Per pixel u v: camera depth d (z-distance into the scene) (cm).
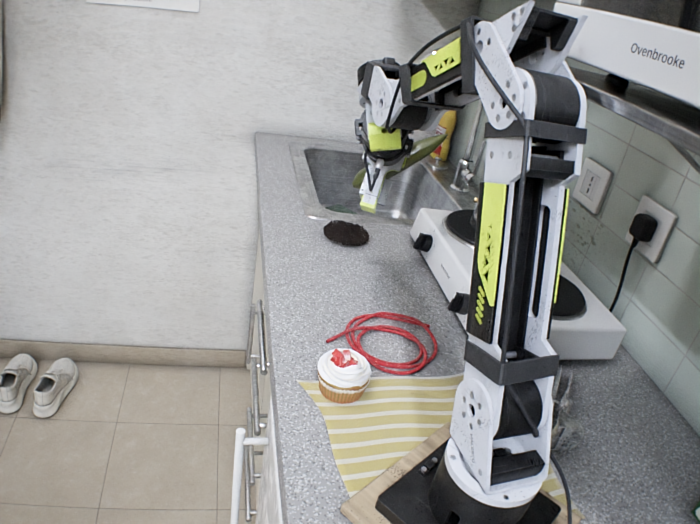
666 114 37.1
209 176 160.9
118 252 168.4
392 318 82.7
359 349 73.9
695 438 69.0
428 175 150.4
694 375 71.6
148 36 137.2
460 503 46.2
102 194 157.6
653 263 81.4
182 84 145.5
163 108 148.0
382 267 97.1
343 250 100.3
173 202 163.1
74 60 136.5
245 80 148.1
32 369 174.0
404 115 62.2
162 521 139.3
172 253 172.0
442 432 61.8
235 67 145.7
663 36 34.9
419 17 146.8
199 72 144.7
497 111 41.9
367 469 56.8
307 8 140.8
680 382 74.1
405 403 67.0
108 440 159.3
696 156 73.2
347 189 159.3
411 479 53.2
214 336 191.7
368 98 67.4
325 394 65.1
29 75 136.0
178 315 184.6
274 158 138.4
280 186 122.4
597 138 96.4
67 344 181.7
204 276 178.4
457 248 92.9
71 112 143.5
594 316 80.3
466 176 134.0
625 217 88.4
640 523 55.0
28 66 134.7
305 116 156.5
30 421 158.6
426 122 65.3
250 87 149.4
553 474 60.0
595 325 78.0
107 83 141.5
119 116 146.8
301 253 96.5
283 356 71.1
